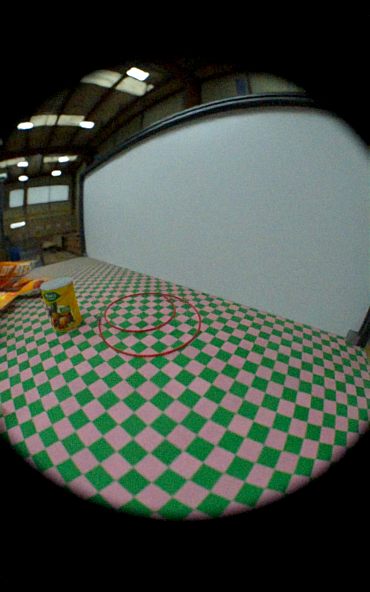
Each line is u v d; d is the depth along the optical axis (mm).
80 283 548
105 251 825
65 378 185
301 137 199
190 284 534
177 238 510
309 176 233
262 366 233
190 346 285
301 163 231
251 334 316
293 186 266
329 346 252
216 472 90
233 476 83
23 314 318
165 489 72
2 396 107
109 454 101
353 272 233
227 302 452
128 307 407
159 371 228
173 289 526
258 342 291
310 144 195
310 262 298
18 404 112
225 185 364
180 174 427
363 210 177
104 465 87
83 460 85
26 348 216
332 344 256
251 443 118
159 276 613
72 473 64
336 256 253
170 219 504
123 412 157
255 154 286
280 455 94
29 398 130
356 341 230
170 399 183
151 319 362
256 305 415
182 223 482
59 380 179
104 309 389
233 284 441
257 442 118
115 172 603
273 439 116
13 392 125
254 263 387
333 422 106
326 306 294
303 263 310
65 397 156
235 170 333
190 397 187
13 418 89
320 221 256
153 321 355
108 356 246
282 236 324
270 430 129
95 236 862
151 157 465
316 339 281
